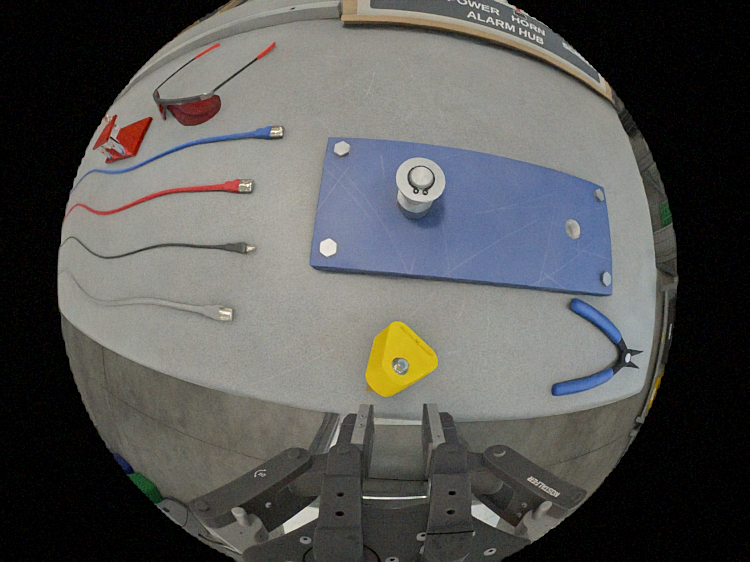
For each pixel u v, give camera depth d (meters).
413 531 0.063
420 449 1.101
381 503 0.444
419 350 0.239
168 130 0.301
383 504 0.440
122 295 0.280
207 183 0.288
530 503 0.066
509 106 0.286
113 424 1.140
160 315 0.275
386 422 0.986
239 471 1.109
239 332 0.271
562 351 0.257
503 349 0.261
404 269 0.249
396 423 0.984
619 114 1.170
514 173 0.255
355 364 0.264
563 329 0.260
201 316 0.274
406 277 0.271
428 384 0.260
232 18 0.331
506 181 0.254
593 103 0.287
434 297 0.268
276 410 1.136
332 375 0.264
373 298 0.270
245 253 0.272
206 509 0.060
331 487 0.079
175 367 0.269
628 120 0.976
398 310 0.268
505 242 0.248
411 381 0.217
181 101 0.253
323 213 0.256
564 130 0.282
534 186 0.253
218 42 0.320
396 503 0.443
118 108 0.326
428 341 0.264
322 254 0.253
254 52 0.309
